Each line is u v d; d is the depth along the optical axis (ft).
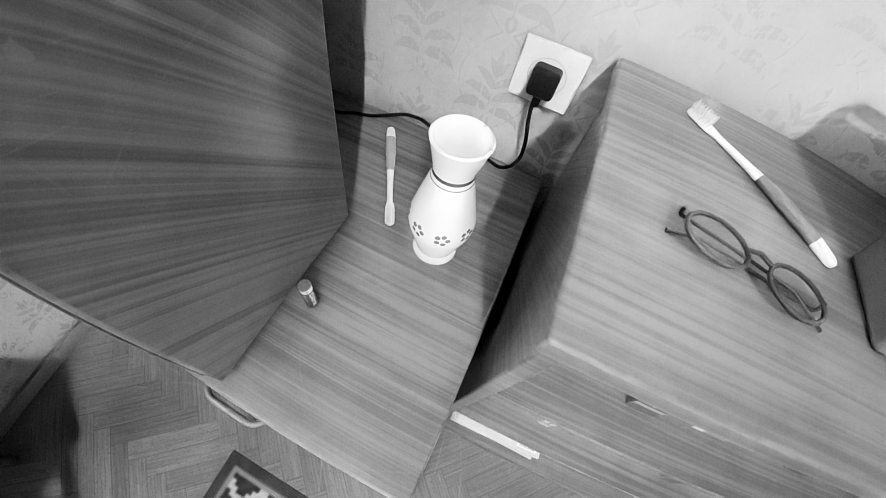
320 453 1.041
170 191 0.603
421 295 1.377
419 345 1.270
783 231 0.834
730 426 0.549
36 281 0.426
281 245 1.063
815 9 0.837
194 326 0.825
